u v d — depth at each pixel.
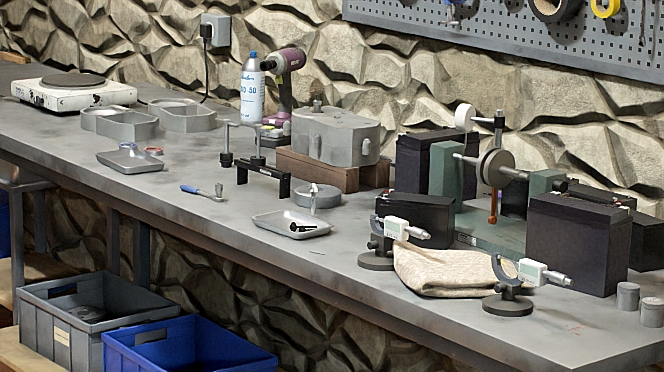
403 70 3.582
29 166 3.758
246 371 3.698
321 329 3.996
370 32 3.660
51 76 4.168
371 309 2.736
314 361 4.043
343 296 2.798
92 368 3.972
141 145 3.695
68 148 3.642
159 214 3.219
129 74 4.604
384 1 3.571
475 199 3.278
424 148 3.153
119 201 3.420
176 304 4.118
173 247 4.542
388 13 3.565
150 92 4.359
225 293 4.347
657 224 2.783
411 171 3.182
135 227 4.581
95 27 4.729
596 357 2.354
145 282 4.622
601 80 3.092
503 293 2.557
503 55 3.308
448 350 2.581
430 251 2.775
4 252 5.123
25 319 4.214
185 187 3.266
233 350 3.907
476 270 2.673
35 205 5.068
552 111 3.214
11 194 4.431
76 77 4.164
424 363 3.675
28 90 4.086
